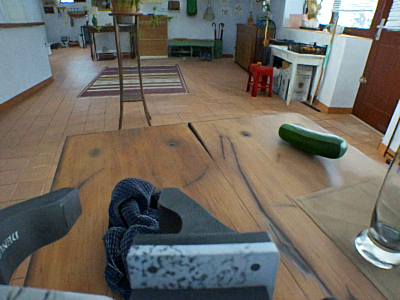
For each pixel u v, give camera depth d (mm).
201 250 66
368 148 2180
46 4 7904
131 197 293
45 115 2639
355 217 327
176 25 5897
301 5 3894
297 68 3091
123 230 259
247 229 310
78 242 279
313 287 238
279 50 3275
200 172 418
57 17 8173
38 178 1621
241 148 496
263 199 362
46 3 7889
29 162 1791
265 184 394
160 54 5959
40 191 1501
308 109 3057
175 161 446
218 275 66
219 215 331
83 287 229
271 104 3152
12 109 2800
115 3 1764
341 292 232
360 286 237
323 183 400
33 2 7490
